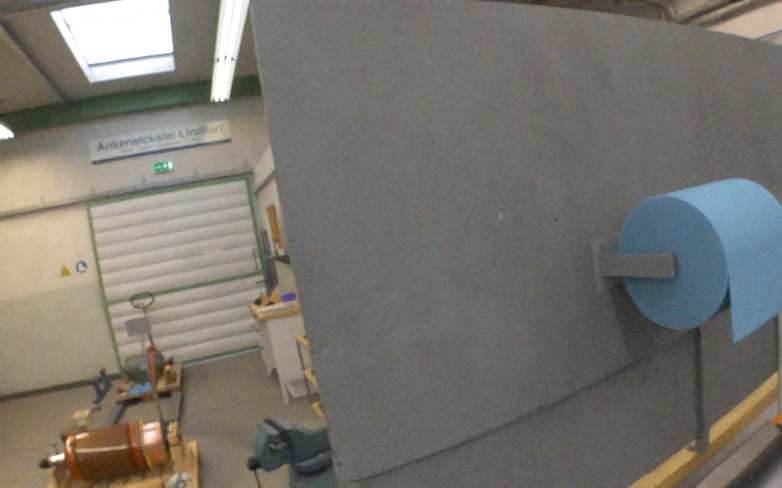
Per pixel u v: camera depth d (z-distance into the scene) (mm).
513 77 813
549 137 835
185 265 6856
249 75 7180
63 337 6184
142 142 6724
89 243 6403
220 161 7170
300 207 668
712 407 1036
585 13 894
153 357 5633
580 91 872
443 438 733
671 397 969
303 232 668
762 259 672
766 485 782
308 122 677
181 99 6861
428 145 745
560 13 867
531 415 818
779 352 1166
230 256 7108
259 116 7415
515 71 815
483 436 780
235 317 7089
